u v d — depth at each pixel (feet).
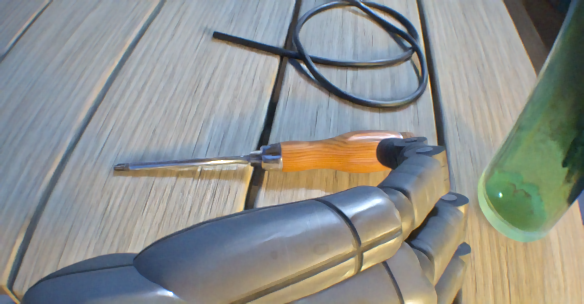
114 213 0.957
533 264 0.988
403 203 0.360
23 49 1.293
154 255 0.287
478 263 0.979
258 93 1.255
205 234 0.301
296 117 1.211
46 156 1.030
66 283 0.259
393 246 0.343
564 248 1.026
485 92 1.398
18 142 1.046
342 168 1.062
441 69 1.442
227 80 1.277
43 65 1.247
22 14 1.432
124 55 1.335
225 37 1.380
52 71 1.233
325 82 1.282
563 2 7.706
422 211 0.389
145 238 0.929
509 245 1.019
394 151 0.542
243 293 0.286
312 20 1.530
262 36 1.434
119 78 1.238
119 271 0.279
